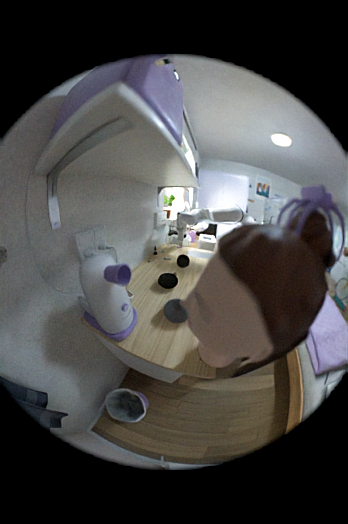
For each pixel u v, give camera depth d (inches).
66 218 8.45
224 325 3.66
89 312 11.05
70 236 9.50
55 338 7.41
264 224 3.46
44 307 6.79
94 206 11.55
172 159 7.85
